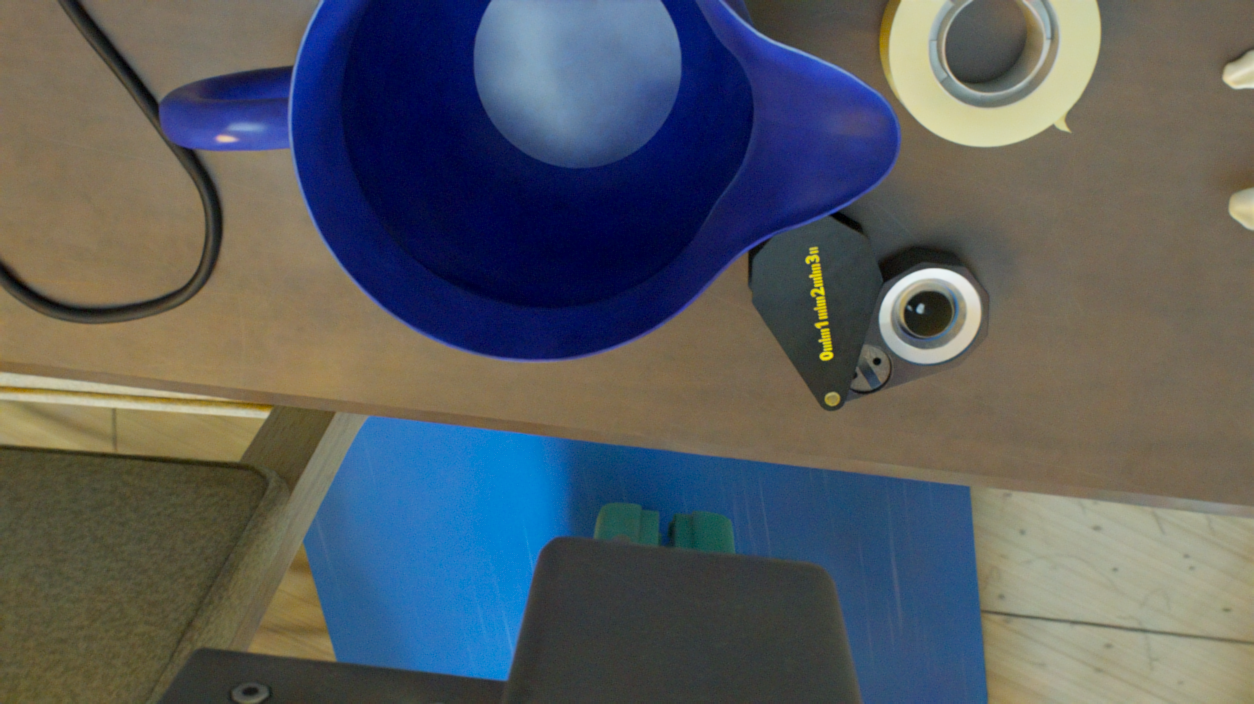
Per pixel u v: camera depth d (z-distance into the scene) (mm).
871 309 369
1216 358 386
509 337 277
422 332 269
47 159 385
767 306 369
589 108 367
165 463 604
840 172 252
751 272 383
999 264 380
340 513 1254
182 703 138
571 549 133
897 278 366
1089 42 338
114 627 498
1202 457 398
